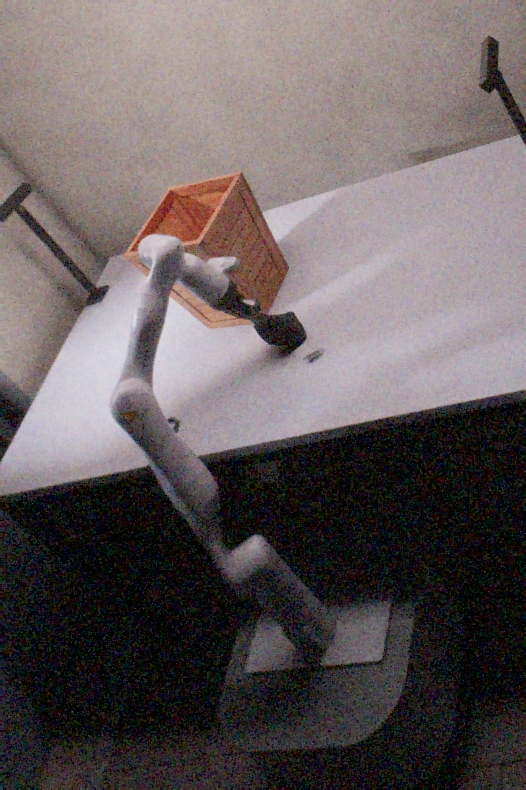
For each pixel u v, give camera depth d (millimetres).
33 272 2880
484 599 2433
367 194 2684
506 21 2563
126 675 2730
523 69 2643
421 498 2759
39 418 2546
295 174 2905
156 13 2623
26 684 2641
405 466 2875
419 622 2157
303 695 2111
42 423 2523
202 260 2165
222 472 3195
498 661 2295
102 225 3077
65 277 2996
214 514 2026
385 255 2432
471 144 2798
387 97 2726
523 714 2176
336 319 2321
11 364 2690
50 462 2381
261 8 2592
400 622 2144
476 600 2441
